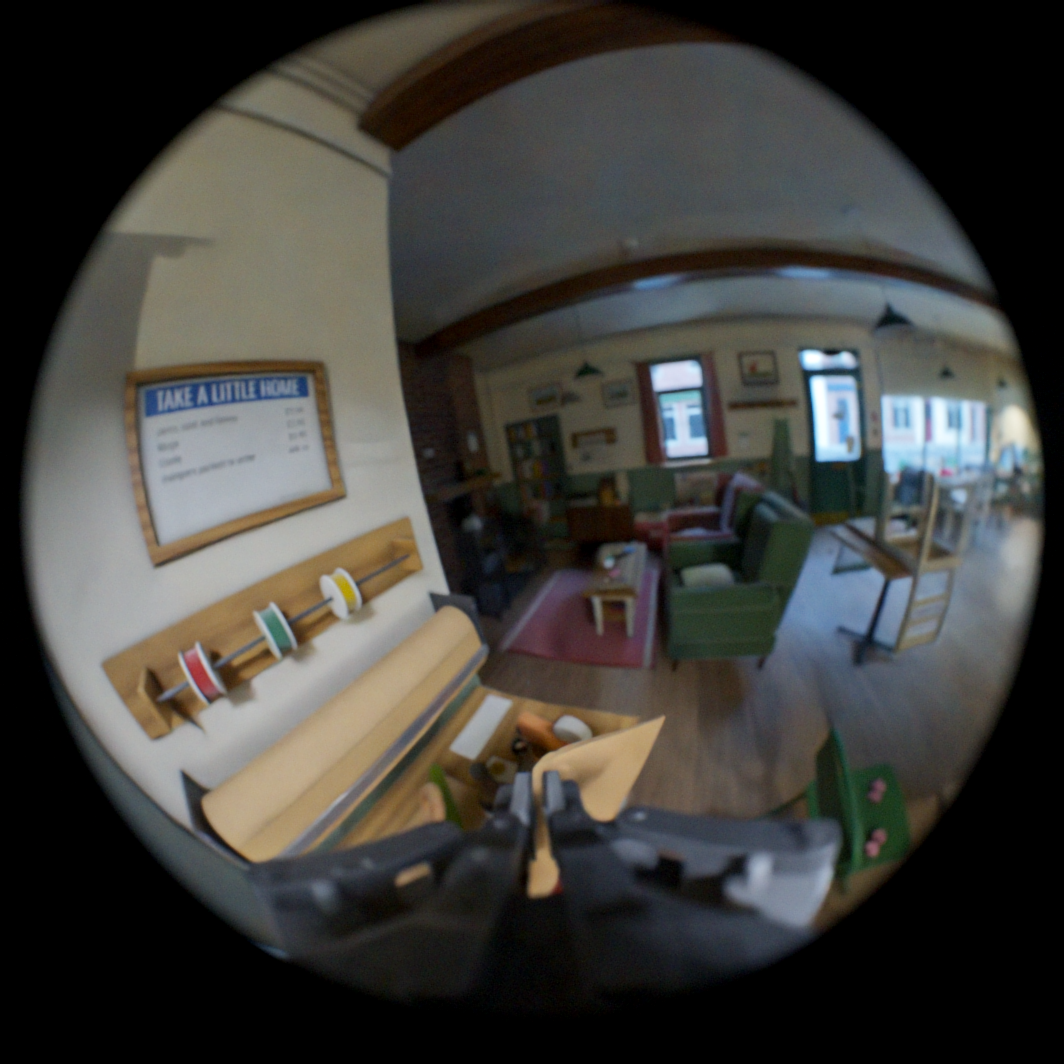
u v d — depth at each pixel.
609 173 0.728
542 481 4.205
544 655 2.003
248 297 0.242
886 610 1.091
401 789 0.399
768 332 2.396
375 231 0.441
